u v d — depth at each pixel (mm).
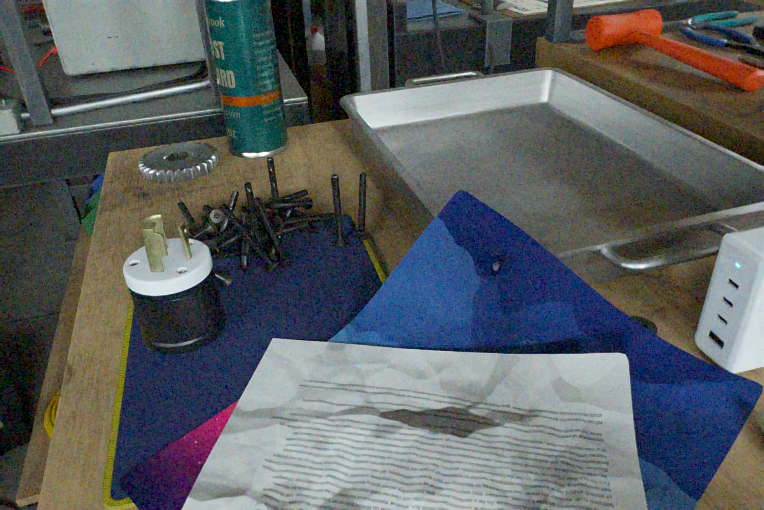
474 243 403
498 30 1135
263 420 347
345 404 354
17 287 2099
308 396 361
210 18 604
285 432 339
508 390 360
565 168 608
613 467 314
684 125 746
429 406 349
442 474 313
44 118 765
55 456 338
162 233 381
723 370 365
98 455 337
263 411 353
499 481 309
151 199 597
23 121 769
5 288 2096
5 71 993
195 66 971
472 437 331
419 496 304
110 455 332
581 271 432
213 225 549
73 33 901
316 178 622
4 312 1981
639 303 430
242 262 473
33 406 1624
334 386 366
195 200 592
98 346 415
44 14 1304
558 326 390
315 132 728
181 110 796
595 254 426
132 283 360
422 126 719
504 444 328
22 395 1660
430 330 400
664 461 317
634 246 433
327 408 352
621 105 639
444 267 406
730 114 705
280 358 390
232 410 355
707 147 540
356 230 523
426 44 1122
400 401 353
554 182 583
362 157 661
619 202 545
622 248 431
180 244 389
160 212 574
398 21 1088
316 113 2679
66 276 2143
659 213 526
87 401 372
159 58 950
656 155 598
